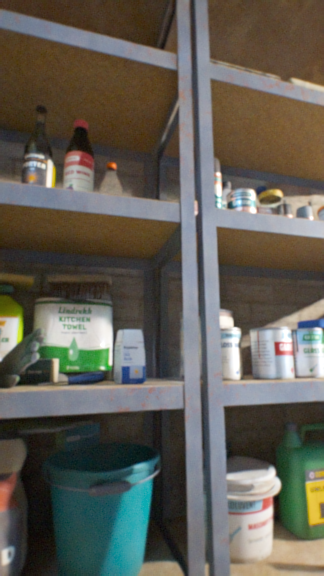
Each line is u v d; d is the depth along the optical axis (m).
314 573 0.812
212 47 1.386
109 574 0.760
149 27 1.299
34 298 1.134
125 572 0.779
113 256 1.226
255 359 0.934
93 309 1.011
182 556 0.905
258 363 0.921
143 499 0.826
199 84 0.932
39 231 0.987
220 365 0.797
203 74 0.942
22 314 0.972
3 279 0.966
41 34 0.824
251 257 1.266
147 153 1.348
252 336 0.954
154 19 1.269
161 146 1.321
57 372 0.915
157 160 1.367
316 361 0.950
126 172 1.318
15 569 0.736
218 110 1.130
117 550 0.770
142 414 1.166
